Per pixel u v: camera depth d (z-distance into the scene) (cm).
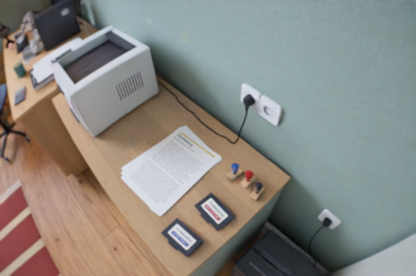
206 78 93.7
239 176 86.5
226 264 133.4
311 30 49.0
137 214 78.5
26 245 131.3
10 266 118.8
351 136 57.9
